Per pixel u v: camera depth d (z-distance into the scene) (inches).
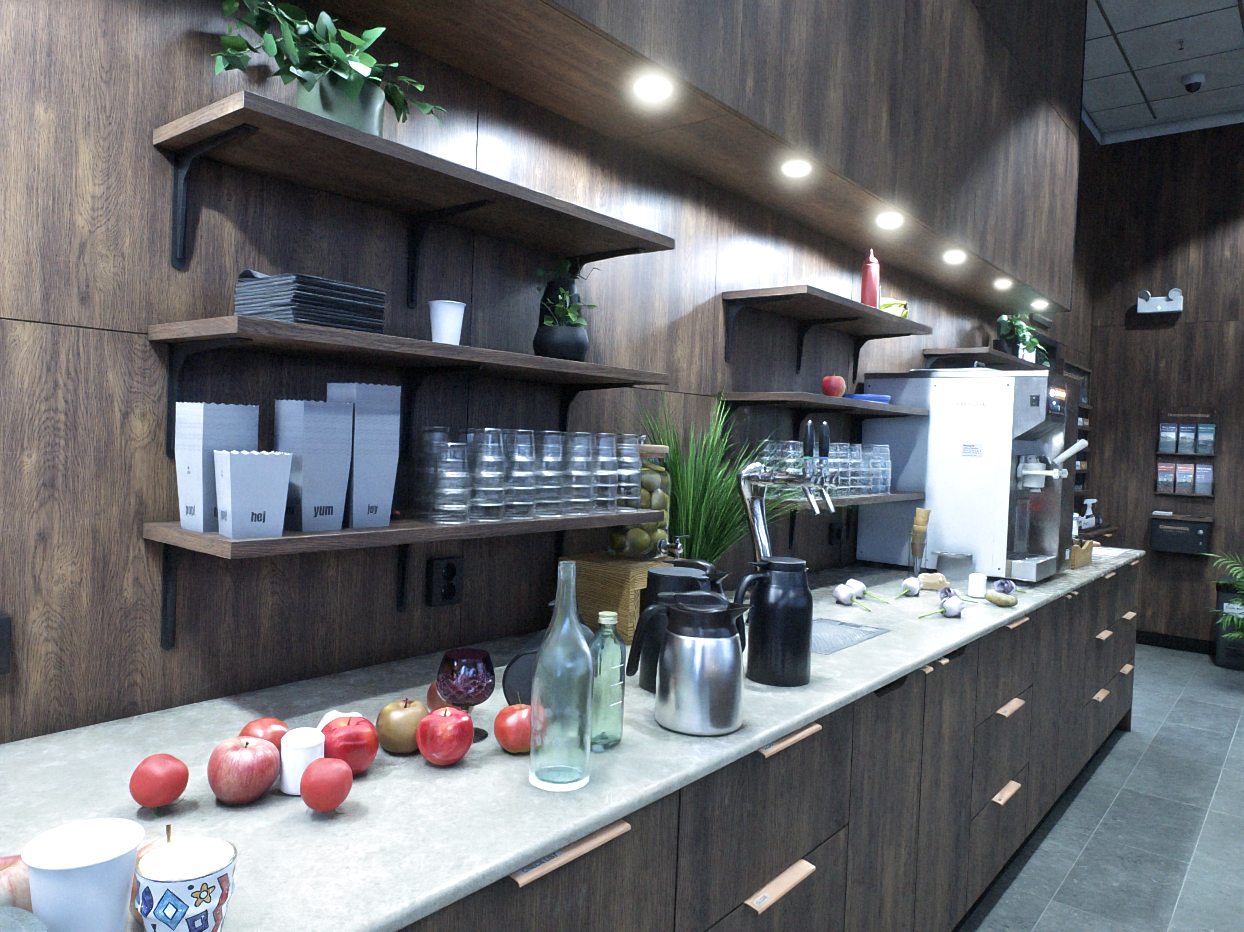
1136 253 254.94
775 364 114.46
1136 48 204.95
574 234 72.78
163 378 54.54
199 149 52.74
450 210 65.70
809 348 121.69
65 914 27.98
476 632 75.84
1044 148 158.92
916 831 80.01
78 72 50.12
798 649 66.19
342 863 36.87
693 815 50.72
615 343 88.74
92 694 52.19
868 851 71.39
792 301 102.89
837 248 127.07
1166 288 250.13
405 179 58.60
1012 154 143.75
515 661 55.36
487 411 75.66
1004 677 100.46
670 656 55.27
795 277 117.61
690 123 81.70
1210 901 107.58
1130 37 199.67
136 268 53.02
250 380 58.94
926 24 112.10
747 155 90.16
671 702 54.91
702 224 99.88
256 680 60.25
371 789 44.51
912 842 79.32
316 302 51.63
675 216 95.75
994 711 97.92
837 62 93.10
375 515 56.38
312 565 63.20
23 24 47.94
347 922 32.51
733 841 54.42
